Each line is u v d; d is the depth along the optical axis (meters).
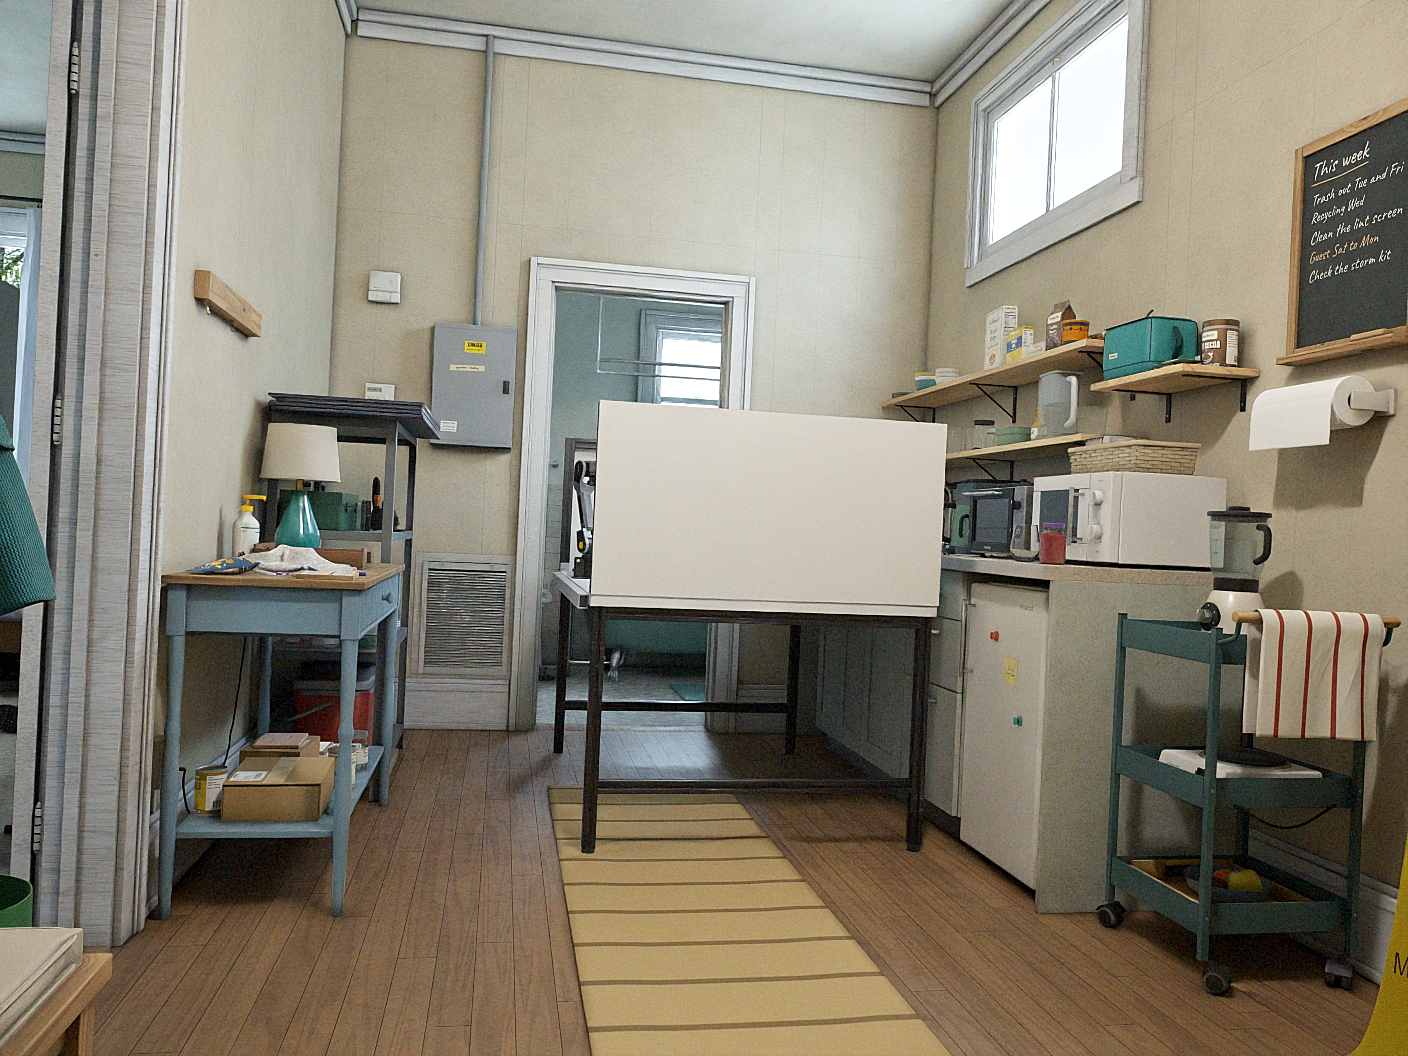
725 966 2.402
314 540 3.453
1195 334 3.194
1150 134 3.565
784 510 3.260
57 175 2.322
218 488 3.072
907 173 5.375
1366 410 2.539
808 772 4.424
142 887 2.454
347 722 2.604
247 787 2.656
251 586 2.567
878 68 5.223
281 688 4.114
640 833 3.413
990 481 4.044
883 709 4.083
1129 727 2.903
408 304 4.934
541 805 3.714
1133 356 3.227
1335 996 2.406
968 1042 2.103
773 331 5.253
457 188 4.971
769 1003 2.224
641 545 3.175
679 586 3.198
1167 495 2.953
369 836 3.264
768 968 2.402
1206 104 3.280
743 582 3.236
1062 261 4.099
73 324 2.330
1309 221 2.818
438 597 5.001
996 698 3.192
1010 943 2.634
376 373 4.909
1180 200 3.386
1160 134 3.509
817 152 5.289
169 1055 1.911
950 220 5.177
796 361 5.275
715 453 3.217
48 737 2.326
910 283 5.382
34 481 2.314
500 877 2.945
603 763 4.414
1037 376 4.132
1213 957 2.605
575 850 3.191
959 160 5.104
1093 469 3.198
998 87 4.676
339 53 4.736
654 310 7.466
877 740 4.131
